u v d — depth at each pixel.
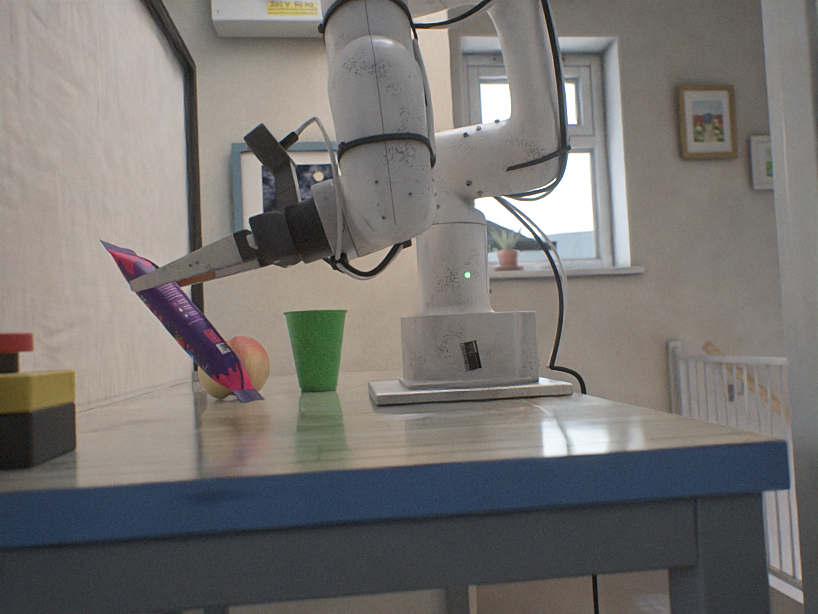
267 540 0.350
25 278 0.638
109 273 0.862
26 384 0.394
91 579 0.340
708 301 2.801
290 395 0.843
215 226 1.550
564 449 0.373
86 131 0.806
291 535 0.351
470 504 0.352
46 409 0.416
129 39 1.000
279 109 1.579
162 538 0.344
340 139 0.560
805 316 0.469
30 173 0.658
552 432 0.437
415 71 0.565
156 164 1.116
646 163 2.800
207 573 0.346
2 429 0.391
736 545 0.376
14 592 0.336
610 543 0.369
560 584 2.312
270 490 0.341
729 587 0.375
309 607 1.532
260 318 1.551
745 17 2.879
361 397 0.766
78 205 0.774
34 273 0.659
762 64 2.877
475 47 2.850
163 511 0.336
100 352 0.817
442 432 0.460
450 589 1.326
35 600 0.337
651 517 0.372
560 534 0.366
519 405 0.607
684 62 2.840
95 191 0.825
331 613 1.537
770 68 0.514
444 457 0.366
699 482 0.365
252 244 0.581
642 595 2.185
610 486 0.360
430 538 0.359
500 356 0.709
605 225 2.936
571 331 2.732
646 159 2.801
